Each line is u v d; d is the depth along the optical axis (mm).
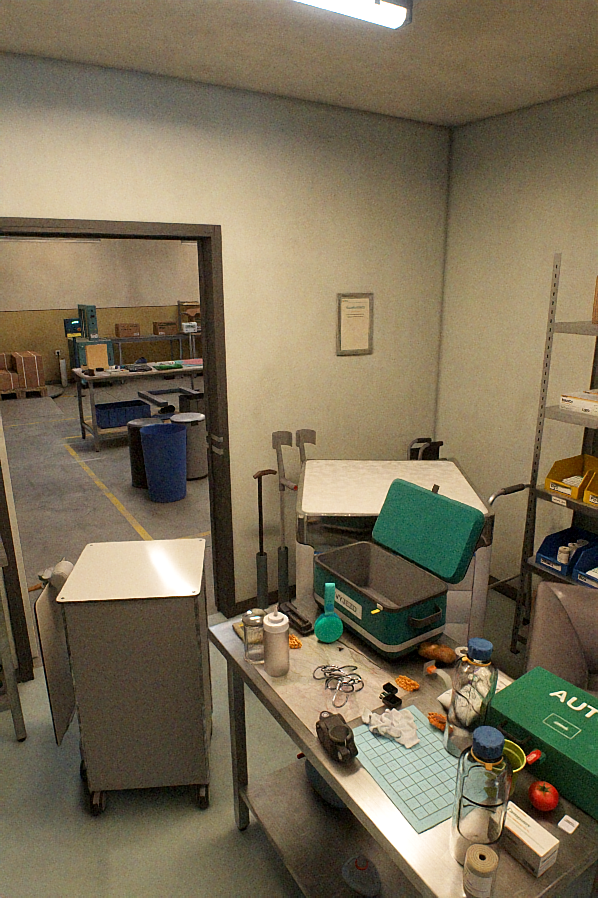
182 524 4609
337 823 1802
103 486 5477
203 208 2695
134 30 2003
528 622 3203
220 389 2947
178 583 1927
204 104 2583
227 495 3114
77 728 2475
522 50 2185
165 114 2508
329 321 3207
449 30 2017
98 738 1992
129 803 2108
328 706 1464
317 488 2440
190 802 2115
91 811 2046
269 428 3167
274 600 3459
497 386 3350
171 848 1934
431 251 3469
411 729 1379
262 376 3069
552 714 1281
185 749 2041
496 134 3086
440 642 1727
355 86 2624
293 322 3090
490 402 3411
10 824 2013
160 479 4997
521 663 2891
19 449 6724
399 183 3234
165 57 2258
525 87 2612
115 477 5733
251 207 2816
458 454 3692
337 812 1841
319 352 3221
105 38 2064
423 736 1360
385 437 3624
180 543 2225
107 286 11209
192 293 12130
